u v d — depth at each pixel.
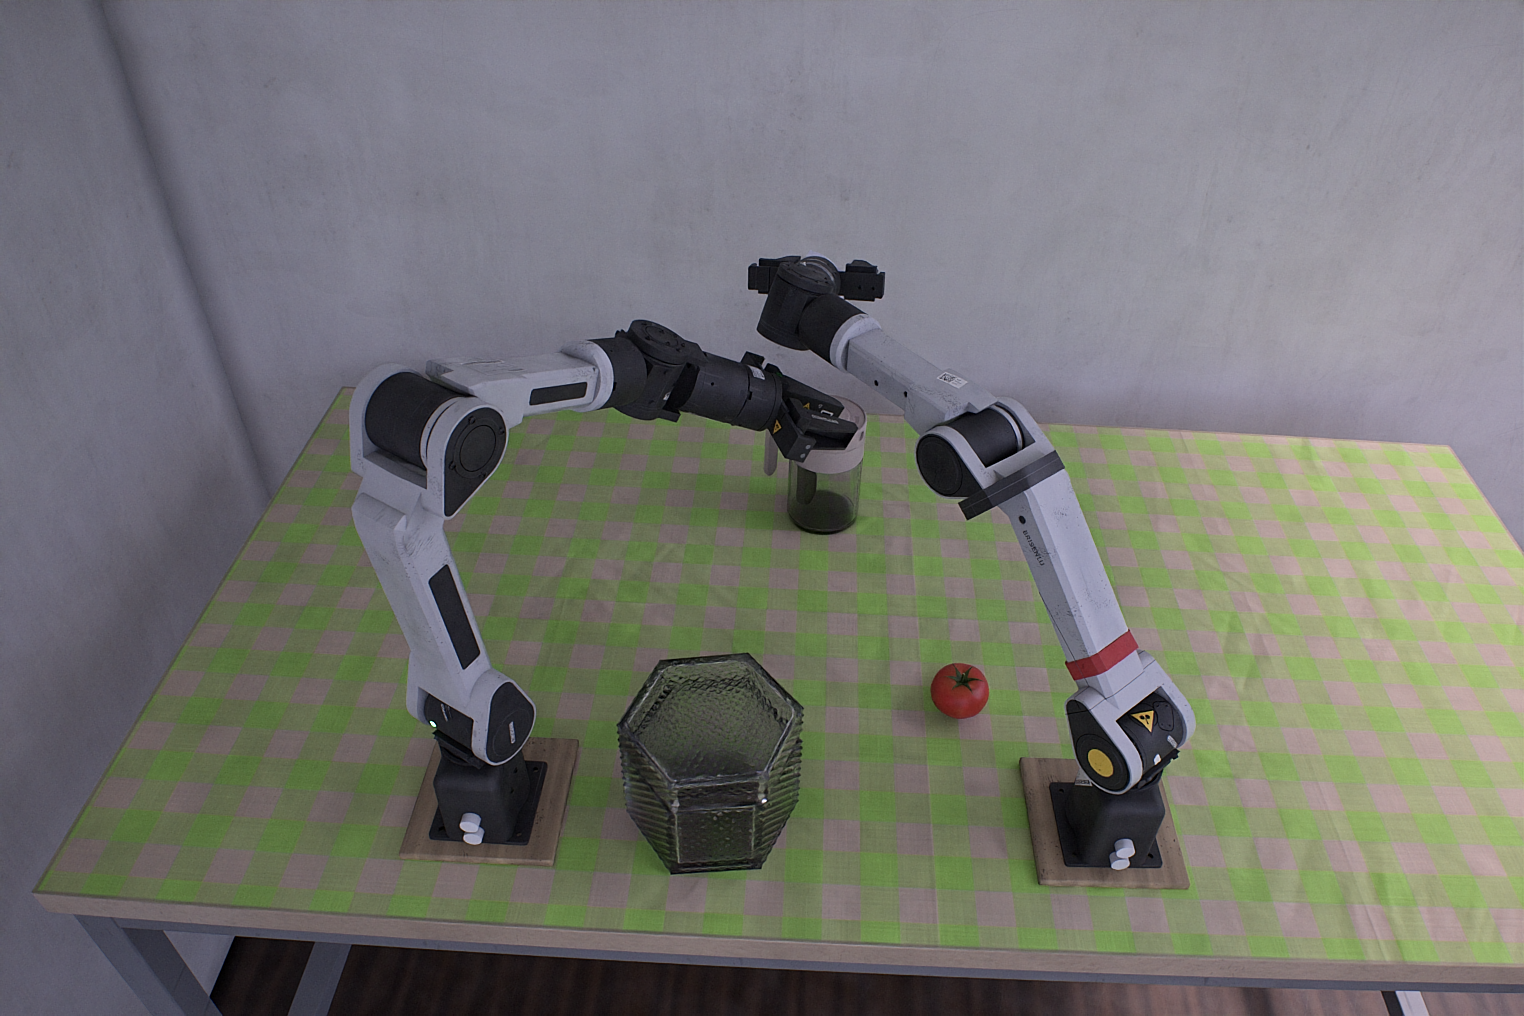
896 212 1.432
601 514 1.326
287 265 1.497
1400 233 1.433
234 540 1.666
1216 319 1.526
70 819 1.287
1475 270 1.465
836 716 1.103
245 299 1.533
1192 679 1.160
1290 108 1.329
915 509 1.358
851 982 1.711
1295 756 1.085
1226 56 1.290
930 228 1.446
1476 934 0.940
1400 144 1.354
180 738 1.045
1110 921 0.940
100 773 1.345
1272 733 1.107
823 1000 1.687
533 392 0.803
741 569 1.262
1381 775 1.071
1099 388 1.606
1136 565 1.296
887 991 1.702
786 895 0.948
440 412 0.718
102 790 0.995
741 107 1.345
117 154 1.323
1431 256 1.453
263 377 1.620
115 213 1.326
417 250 1.480
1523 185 1.384
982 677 1.093
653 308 1.533
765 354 1.579
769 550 1.289
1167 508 1.381
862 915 0.936
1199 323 1.531
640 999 1.676
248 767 1.023
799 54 1.302
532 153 1.388
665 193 1.421
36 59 1.165
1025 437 0.938
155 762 1.022
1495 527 1.380
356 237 1.468
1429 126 1.338
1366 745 1.099
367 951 1.713
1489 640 1.222
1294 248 1.452
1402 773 1.073
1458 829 1.024
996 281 1.495
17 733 1.189
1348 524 1.372
